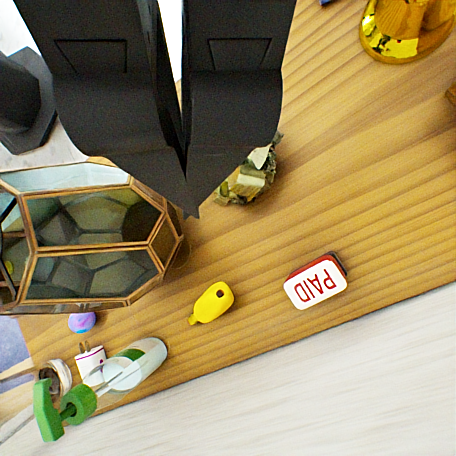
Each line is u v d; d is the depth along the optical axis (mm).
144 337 376
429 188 252
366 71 267
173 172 84
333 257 257
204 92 54
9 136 565
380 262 269
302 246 295
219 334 335
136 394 385
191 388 335
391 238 265
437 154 249
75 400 256
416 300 261
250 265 317
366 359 206
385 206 265
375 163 267
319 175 287
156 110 54
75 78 52
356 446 136
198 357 347
